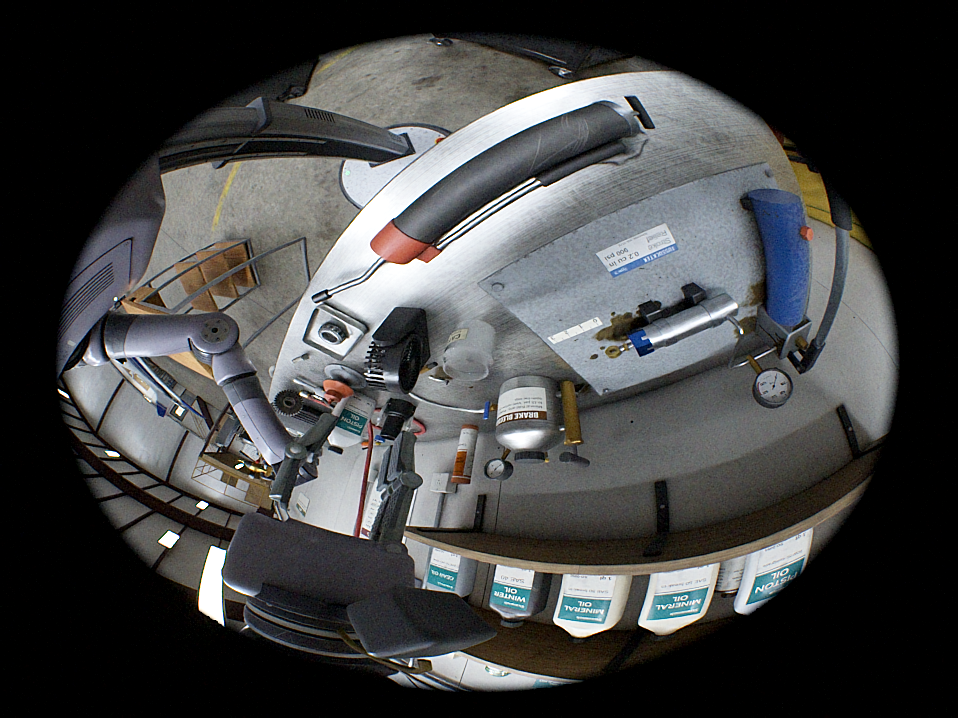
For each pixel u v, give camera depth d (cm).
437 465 83.0
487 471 42.2
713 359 37.0
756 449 21.5
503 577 23.8
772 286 15.3
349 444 54.2
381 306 36.2
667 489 31.0
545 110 8.6
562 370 45.8
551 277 28.3
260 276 121.7
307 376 60.5
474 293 32.8
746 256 16.6
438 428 81.4
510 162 13.0
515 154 12.2
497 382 51.6
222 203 59.7
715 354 34.7
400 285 32.4
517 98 29.4
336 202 81.7
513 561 21.7
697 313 22.4
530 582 20.7
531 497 50.7
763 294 20.1
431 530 41.7
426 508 68.9
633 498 34.6
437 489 67.2
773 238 9.2
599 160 13.1
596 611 9.4
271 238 95.7
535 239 24.6
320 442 12.8
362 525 81.5
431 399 62.0
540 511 45.9
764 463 18.1
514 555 23.9
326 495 131.1
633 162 12.6
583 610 10.6
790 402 19.3
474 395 57.6
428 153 15.3
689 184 12.0
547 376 47.9
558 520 41.1
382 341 29.5
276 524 5.2
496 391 55.0
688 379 43.4
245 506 625.9
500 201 19.9
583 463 33.3
